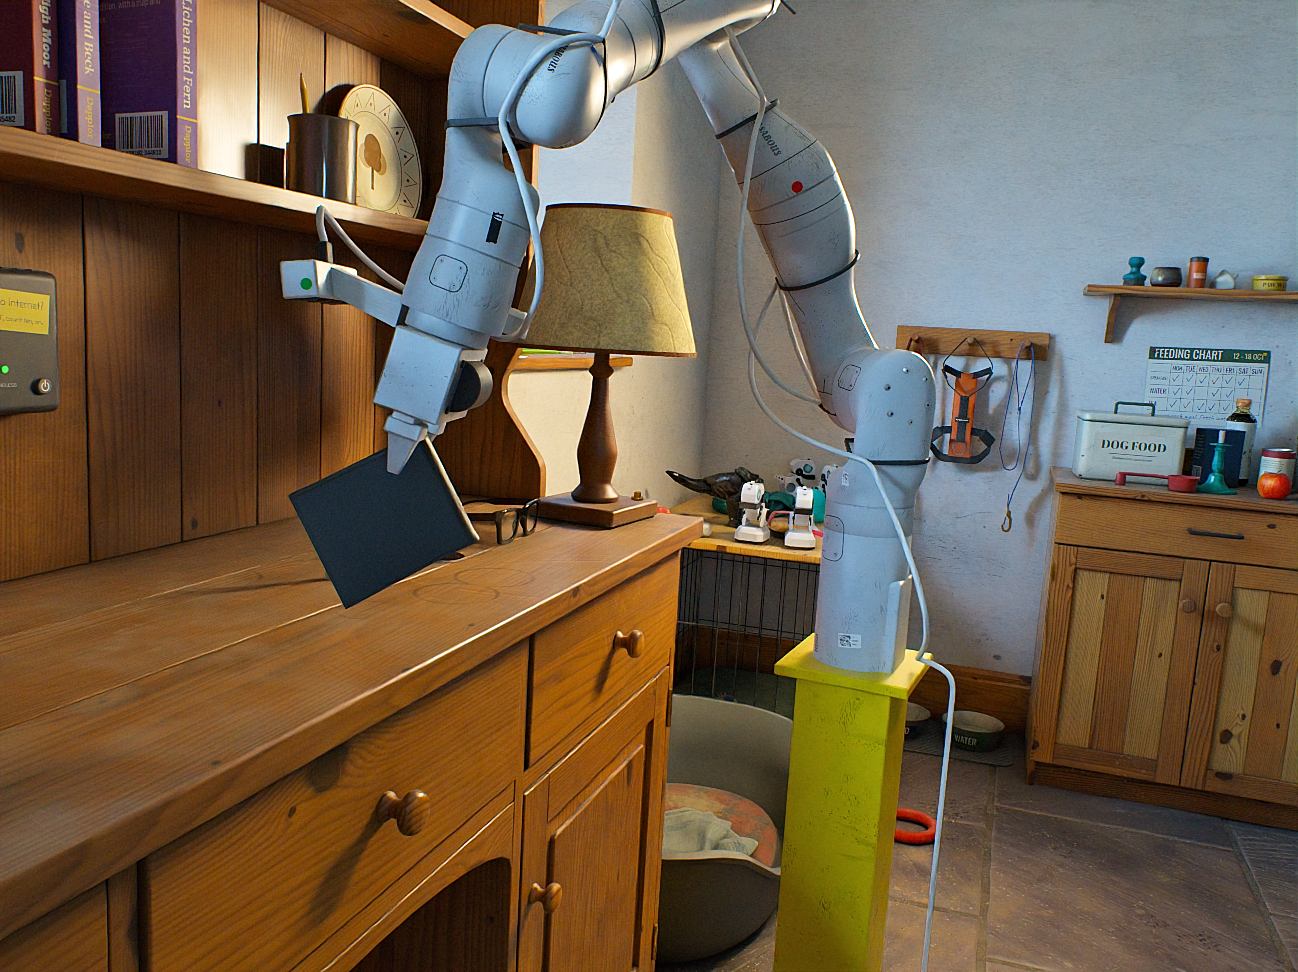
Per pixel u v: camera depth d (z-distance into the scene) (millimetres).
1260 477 2553
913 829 2490
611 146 2558
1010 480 3088
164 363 1160
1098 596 2658
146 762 625
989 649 3166
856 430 1038
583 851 1323
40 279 963
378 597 1024
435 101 1601
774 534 2683
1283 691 2546
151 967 620
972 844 2431
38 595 962
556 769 1201
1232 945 2072
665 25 807
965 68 2994
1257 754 2581
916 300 3114
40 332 968
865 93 3091
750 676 3318
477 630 933
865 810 1082
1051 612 2694
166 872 624
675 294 1430
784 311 1083
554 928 1255
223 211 1128
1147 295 2806
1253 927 2142
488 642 940
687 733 2562
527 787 1134
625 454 2705
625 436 2691
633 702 1443
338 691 761
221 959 679
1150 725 2655
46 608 923
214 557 1149
